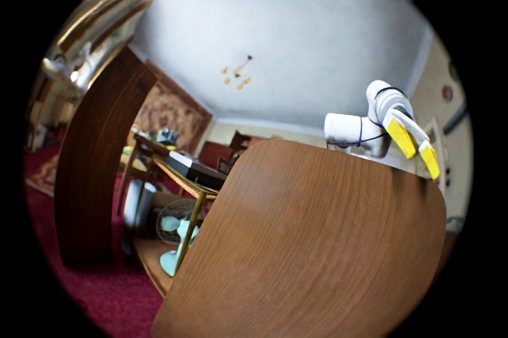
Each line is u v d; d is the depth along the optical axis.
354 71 1.435
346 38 0.984
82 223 0.170
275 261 0.157
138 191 0.514
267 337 0.064
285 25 1.284
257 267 0.161
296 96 2.898
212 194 0.310
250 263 0.168
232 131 5.382
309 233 0.162
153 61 2.861
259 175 0.250
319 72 1.917
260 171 0.254
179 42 2.108
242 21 1.419
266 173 0.246
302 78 2.276
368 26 0.555
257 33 1.613
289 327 0.072
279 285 0.131
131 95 0.333
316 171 0.209
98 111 0.222
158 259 0.413
